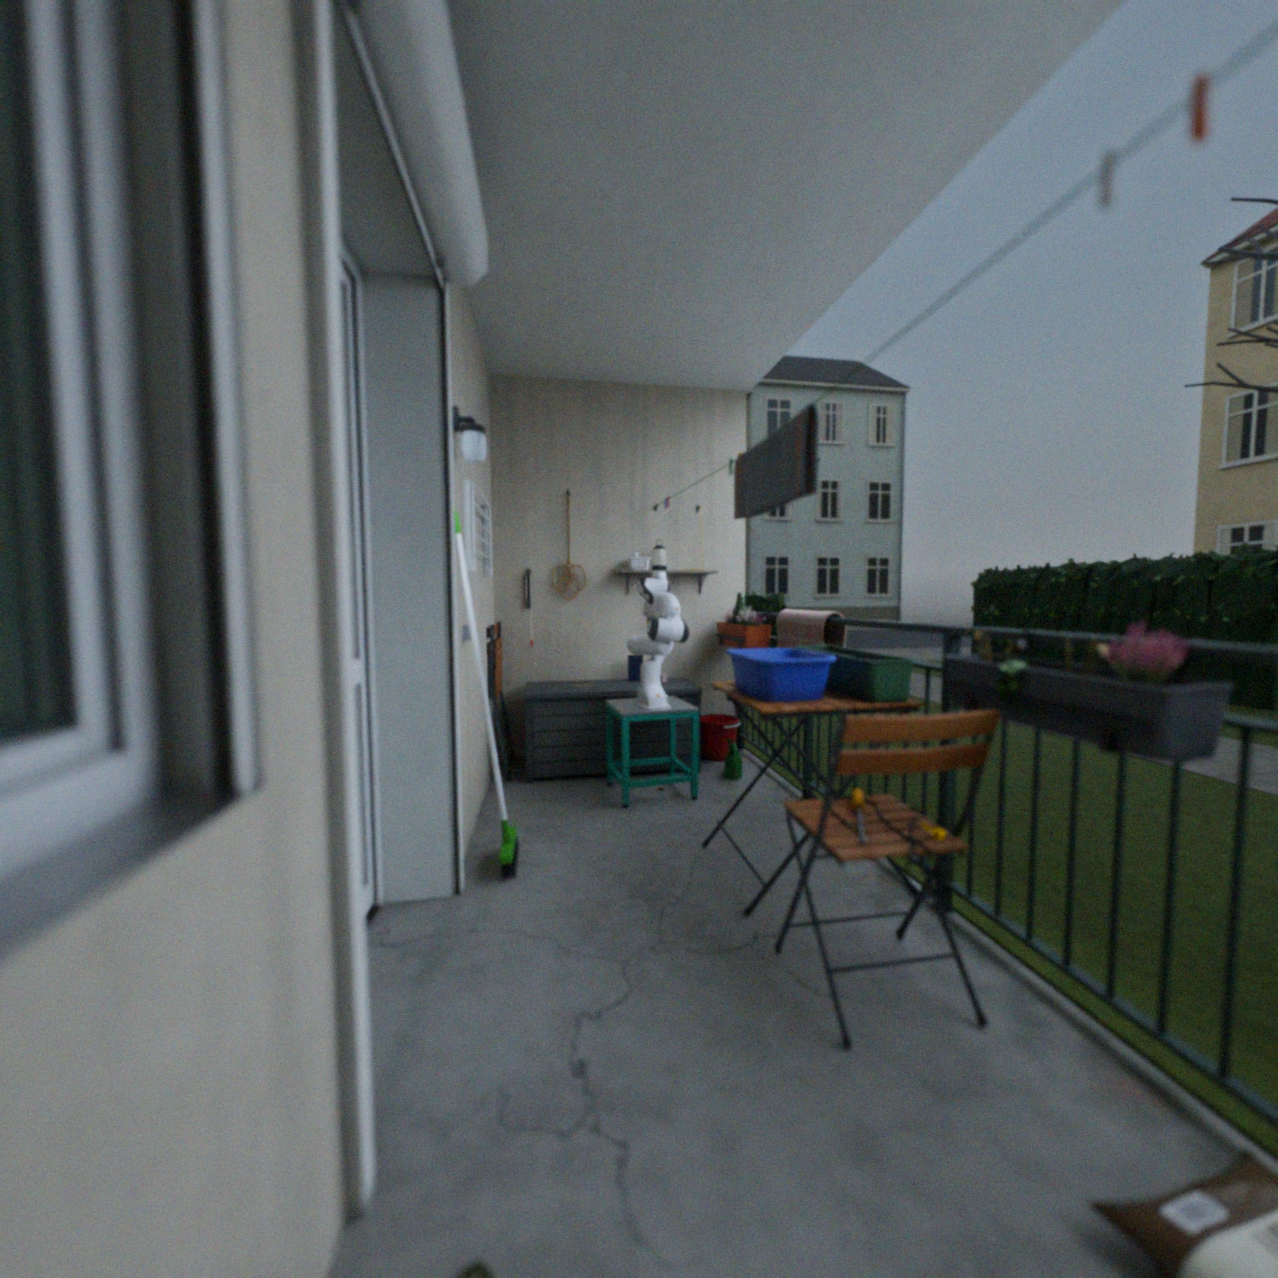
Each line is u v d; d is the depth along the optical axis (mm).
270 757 732
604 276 2451
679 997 1492
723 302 2670
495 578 3599
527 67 1484
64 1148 419
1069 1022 1400
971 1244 921
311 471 871
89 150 589
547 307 2711
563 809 2819
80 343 594
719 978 1566
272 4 767
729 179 1884
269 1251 712
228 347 670
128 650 632
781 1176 1030
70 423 580
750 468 1920
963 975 1443
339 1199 940
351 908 929
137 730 644
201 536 666
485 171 1845
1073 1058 1291
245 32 696
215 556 687
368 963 1635
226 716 701
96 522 612
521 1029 1383
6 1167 375
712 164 1818
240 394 685
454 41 1414
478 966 1620
